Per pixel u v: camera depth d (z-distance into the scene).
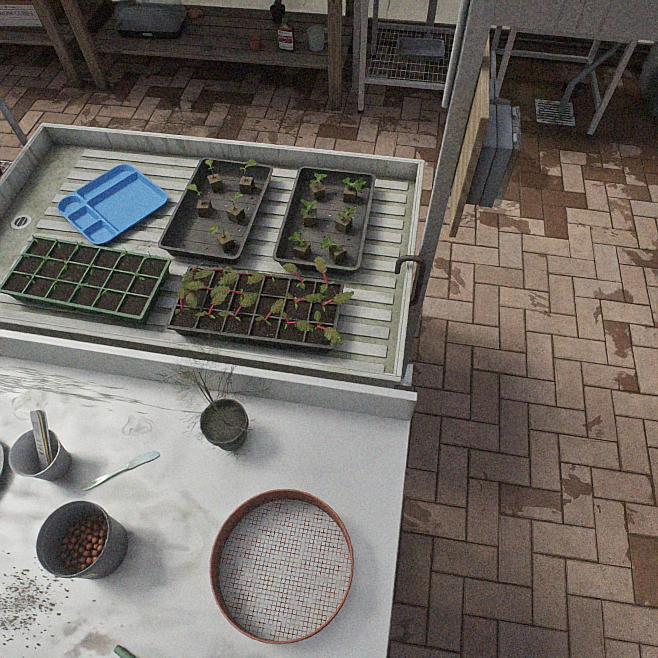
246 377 0.997
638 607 1.592
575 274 2.297
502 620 1.584
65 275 1.361
